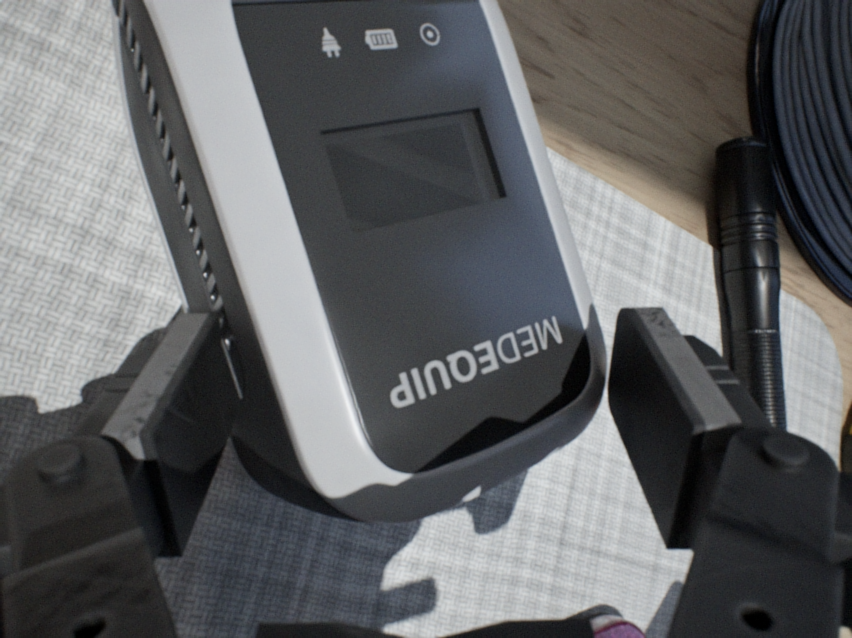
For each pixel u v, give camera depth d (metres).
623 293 0.209
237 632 0.141
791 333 0.249
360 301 0.102
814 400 0.251
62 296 0.133
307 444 0.099
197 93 0.097
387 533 0.160
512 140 0.120
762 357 0.216
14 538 0.070
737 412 0.097
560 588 0.183
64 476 0.078
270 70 0.099
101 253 0.138
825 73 0.239
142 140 0.125
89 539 0.070
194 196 0.107
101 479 0.078
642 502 0.202
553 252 0.122
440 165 0.114
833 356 0.260
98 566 0.061
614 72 0.222
